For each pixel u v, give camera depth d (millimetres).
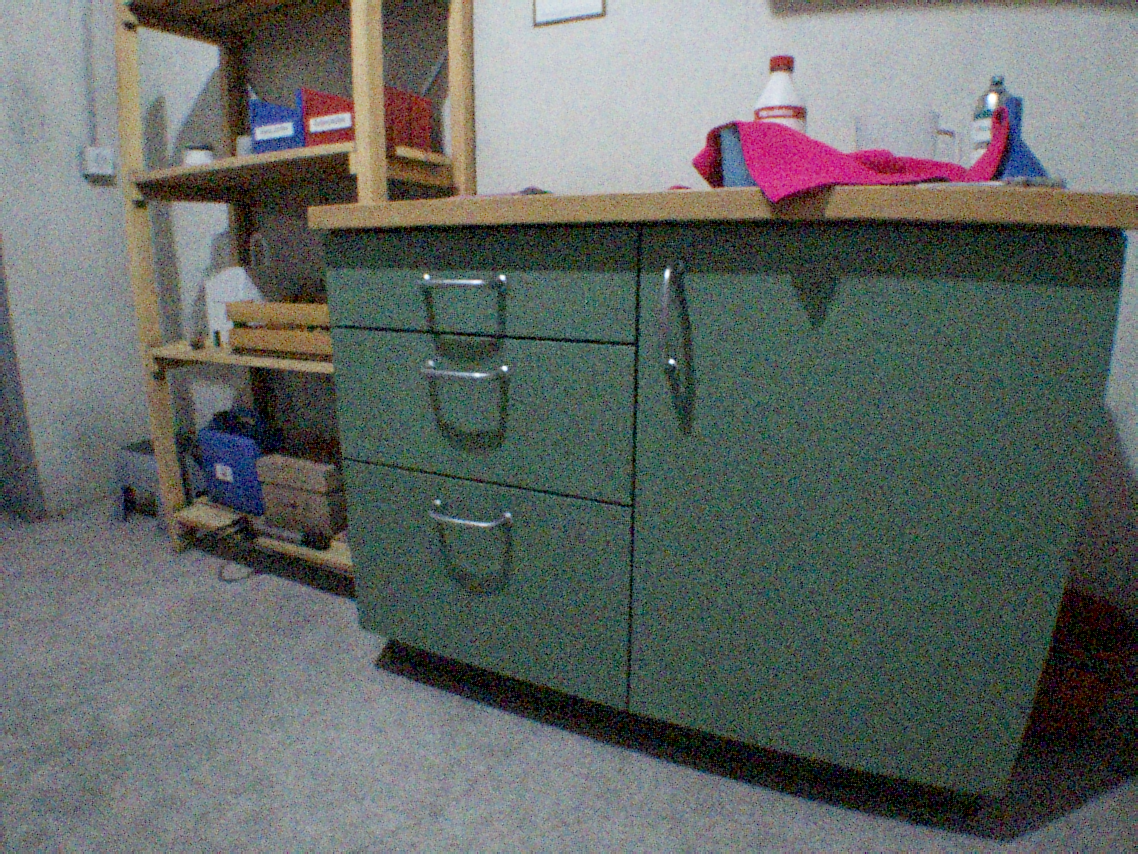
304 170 1360
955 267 646
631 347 814
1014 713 710
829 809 863
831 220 682
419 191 1502
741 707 860
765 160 713
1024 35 958
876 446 718
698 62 1187
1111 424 1028
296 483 1481
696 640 867
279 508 1529
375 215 900
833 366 719
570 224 831
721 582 833
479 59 1367
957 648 725
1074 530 646
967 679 727
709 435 797
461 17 1307
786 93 977
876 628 761
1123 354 999
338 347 1018
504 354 894
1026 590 680
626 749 997
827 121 1120
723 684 864
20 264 1700
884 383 700
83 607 1350
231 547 1683
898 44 1043
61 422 1863
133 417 2093
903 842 796
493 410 921
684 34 1186
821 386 729
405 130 1272
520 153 1377
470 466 960
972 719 733
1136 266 963
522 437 911
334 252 980
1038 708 945
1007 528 676
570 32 1273
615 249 795
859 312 696
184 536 1644
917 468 704
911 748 772
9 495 1822
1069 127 962
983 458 673
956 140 902
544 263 838
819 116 1124
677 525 841
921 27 1021
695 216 720
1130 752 894
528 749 997
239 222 1714
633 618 900
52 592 1402
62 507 1882
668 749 996
